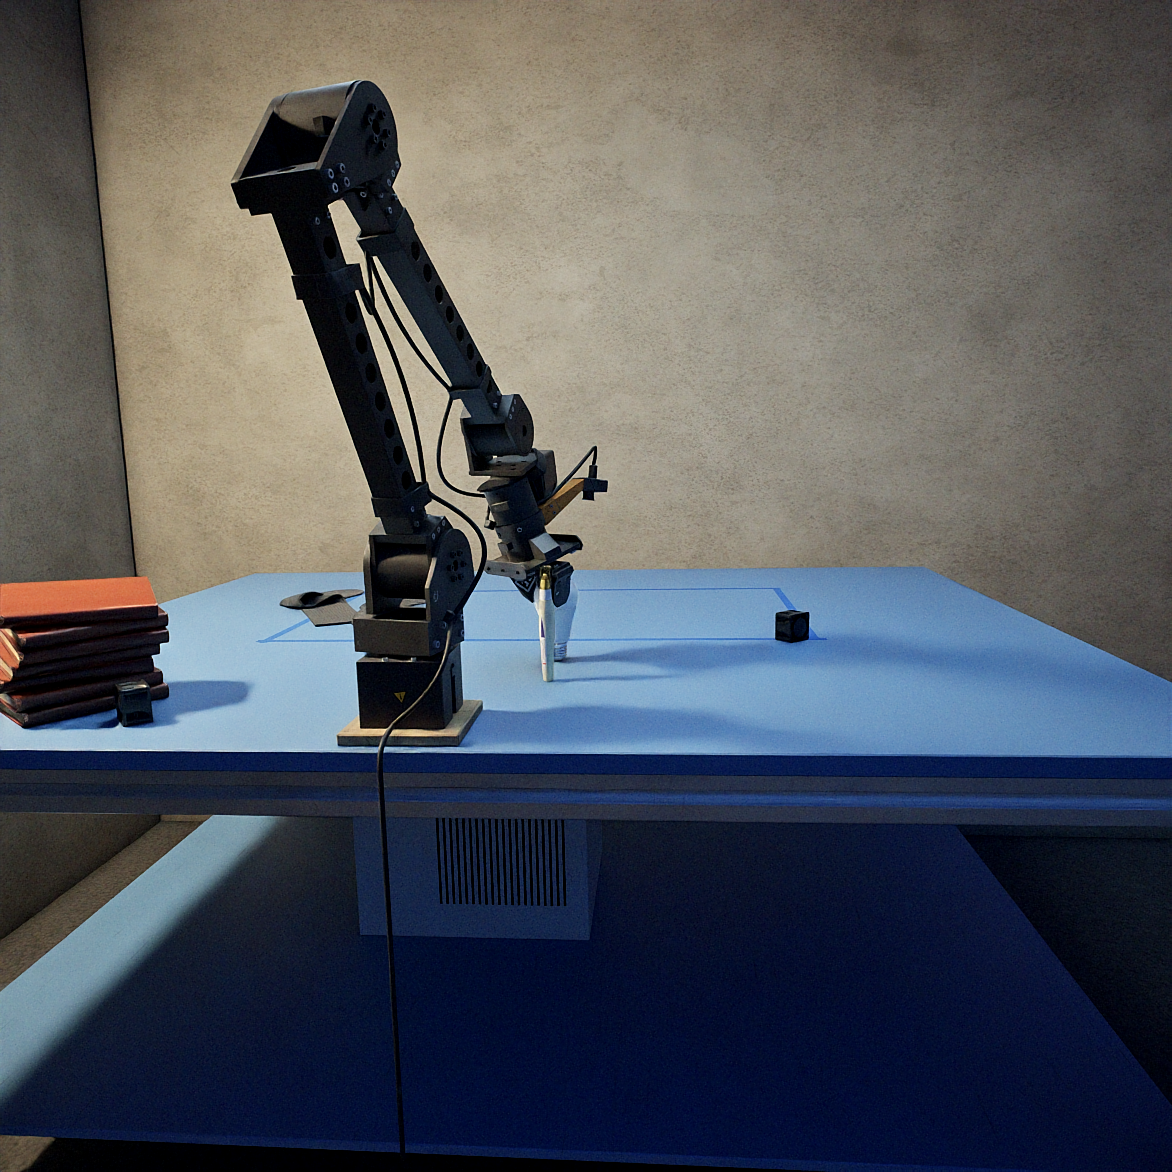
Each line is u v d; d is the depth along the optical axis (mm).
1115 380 2021
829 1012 1166
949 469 2083
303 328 2166
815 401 2086
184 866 1619
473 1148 955
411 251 865
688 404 2113
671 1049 1102
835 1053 1088
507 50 2028
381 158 743
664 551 2171
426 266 879
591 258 2082
